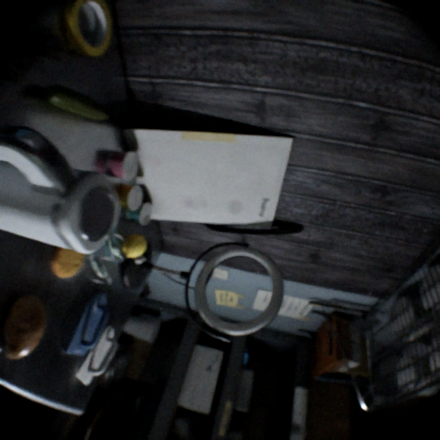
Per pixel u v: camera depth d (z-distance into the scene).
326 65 0.438
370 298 0.922
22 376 0.369
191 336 1.280
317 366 1.071
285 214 0.722
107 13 0.394
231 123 0.568
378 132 0.498
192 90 0.533
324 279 0.898
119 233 0.638
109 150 0.532
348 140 0.529
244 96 0.517
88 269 0.534
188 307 0.686
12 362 0.348
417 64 0.389
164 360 1.486
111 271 0.631
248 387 1.184
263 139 0.558
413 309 0.719
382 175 0.564
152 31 0.463
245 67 0.476
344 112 0.489
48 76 0.337
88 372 0.571
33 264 0.381
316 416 1.056
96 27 0.401
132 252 0.643
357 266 0.806
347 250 0.764
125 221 0.657
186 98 0.549
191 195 0.694
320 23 0.392
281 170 0.614
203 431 1.313
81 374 0.546
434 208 0.584
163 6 0.427
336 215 0.680
